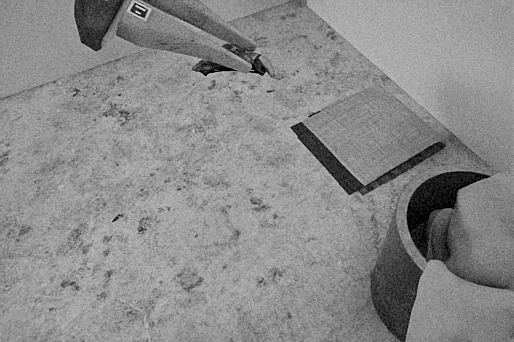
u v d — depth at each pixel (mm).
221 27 442
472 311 403
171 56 941
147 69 917
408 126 766
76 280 624
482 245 518
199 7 432
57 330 580
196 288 609
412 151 729
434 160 733
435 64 739
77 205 706
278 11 1033
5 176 750
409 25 758
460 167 498
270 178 724
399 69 829
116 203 705
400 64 821
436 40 715
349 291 597
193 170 741
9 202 715
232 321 578
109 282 620
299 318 577
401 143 743
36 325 585
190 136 791
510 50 600
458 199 520
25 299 609
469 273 505
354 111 796
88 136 802
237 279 614
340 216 672
